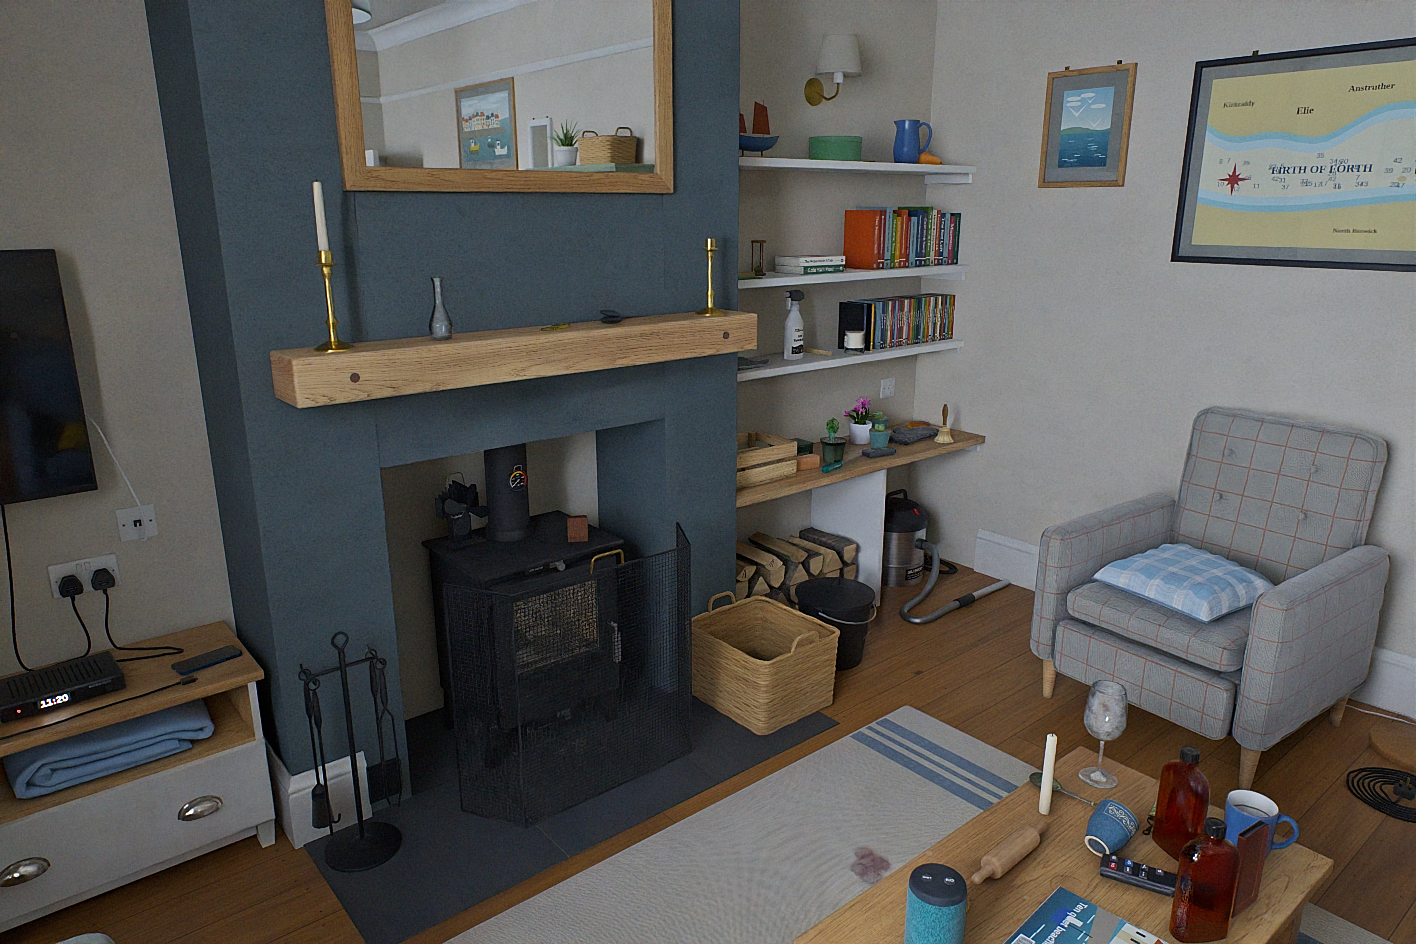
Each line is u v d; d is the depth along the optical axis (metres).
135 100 2.219
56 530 2.294
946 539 4.354
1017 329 3.887
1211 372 3.328
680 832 2.464
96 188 2.206
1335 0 2.866
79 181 2.182
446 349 2.237
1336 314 3.004
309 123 2.102
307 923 2.162
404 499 2.854
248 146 2.034
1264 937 1.547
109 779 2.169
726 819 2.516
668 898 2.230
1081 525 3.024
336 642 2.389
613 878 2.296
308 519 2.280
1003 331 3.939
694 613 3.177
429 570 2.956
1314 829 2.481
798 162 3.263
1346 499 2.868
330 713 2.418
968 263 4.013
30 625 2.300
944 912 1.414
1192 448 3.256
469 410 2.493
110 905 2.219
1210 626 2.678
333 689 2.410
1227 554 3.138
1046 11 3.563
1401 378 2.901
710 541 3.156
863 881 2.285
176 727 2.255
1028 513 3.996
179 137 2.153
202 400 2.442
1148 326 3.471
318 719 2.221
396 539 2.864
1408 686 3.010
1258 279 3.161
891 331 3.860
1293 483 2.986
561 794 2.626
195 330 2.364
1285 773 2.726
